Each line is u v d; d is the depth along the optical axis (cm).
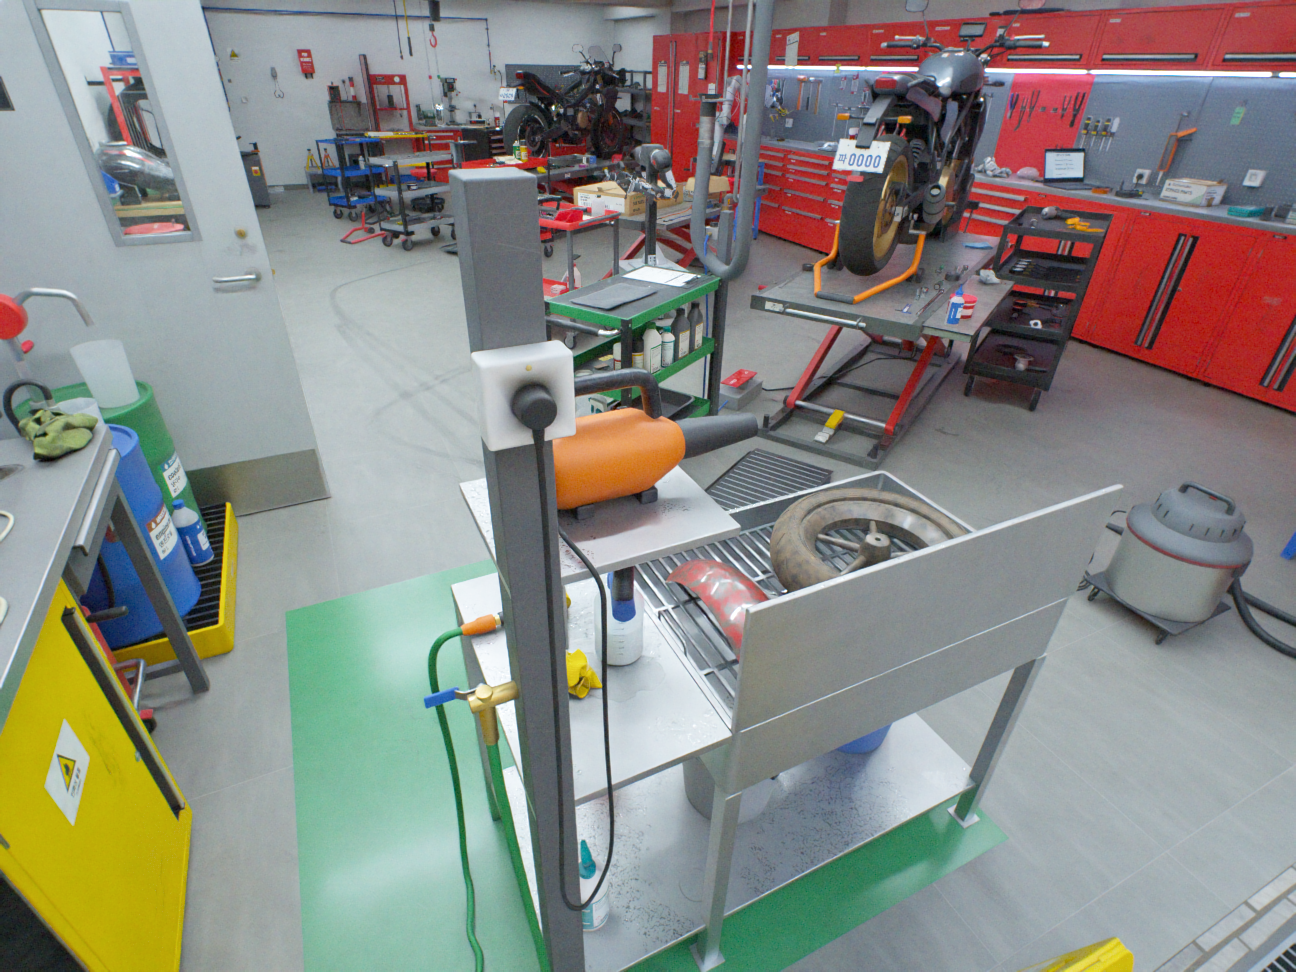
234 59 936.1
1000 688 218.2
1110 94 482.3
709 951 147.2
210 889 162.1
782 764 120.7
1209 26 403.3
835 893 163.2
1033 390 422.7
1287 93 398.7
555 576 76.6
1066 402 408.0
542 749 90.2
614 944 139.0
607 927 141.7
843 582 101.6
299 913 157.8
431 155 703.4
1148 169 471.1
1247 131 418.8
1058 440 365.8
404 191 716.4
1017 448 357.4
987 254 397.9
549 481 70.0
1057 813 181.7
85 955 110.5
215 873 165.3
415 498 308.5
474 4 1023.1
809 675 110.2
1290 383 390.7
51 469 150.9
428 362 448.5
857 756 177.8
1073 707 212.1
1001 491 320.6
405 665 223.0
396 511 299.4
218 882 163.5
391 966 148.7
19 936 51.3
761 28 249.3
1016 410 397.4
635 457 83.8
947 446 358.2
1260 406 406.9
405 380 422.7
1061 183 500.0
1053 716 209.0
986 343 435.4
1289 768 194.5
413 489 315.0
